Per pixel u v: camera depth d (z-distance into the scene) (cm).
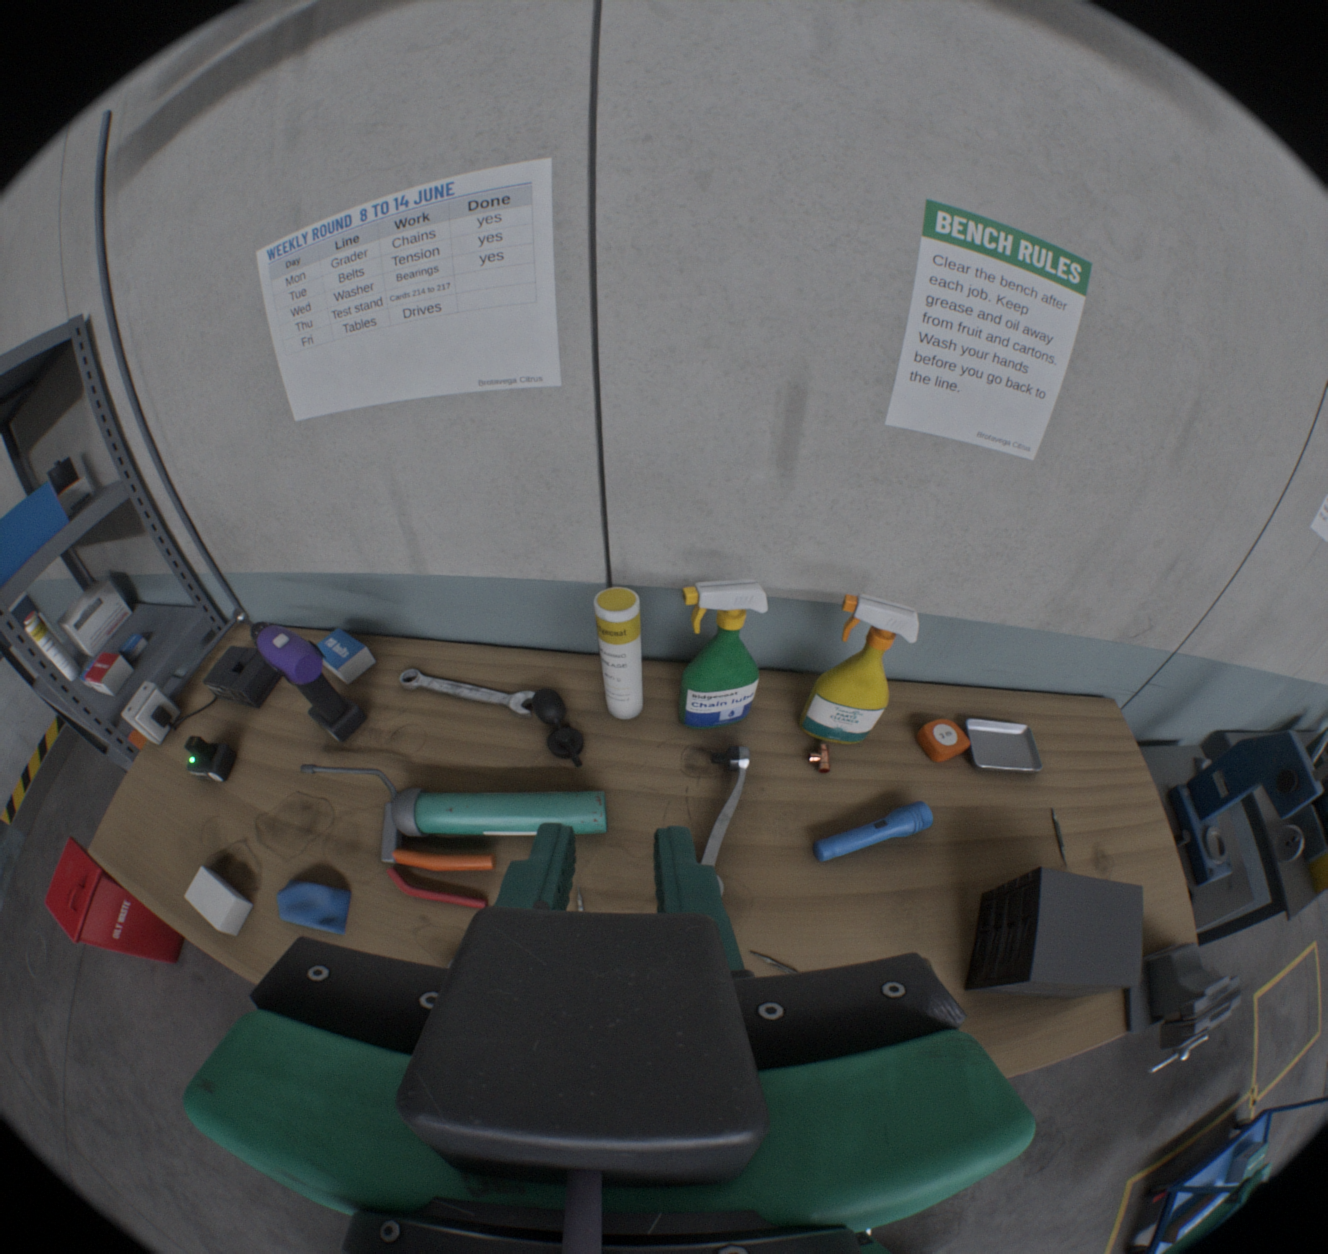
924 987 5.5
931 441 46.3
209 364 39.6
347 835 53.4
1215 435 30.9
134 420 44.0
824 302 36.2
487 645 84.3
